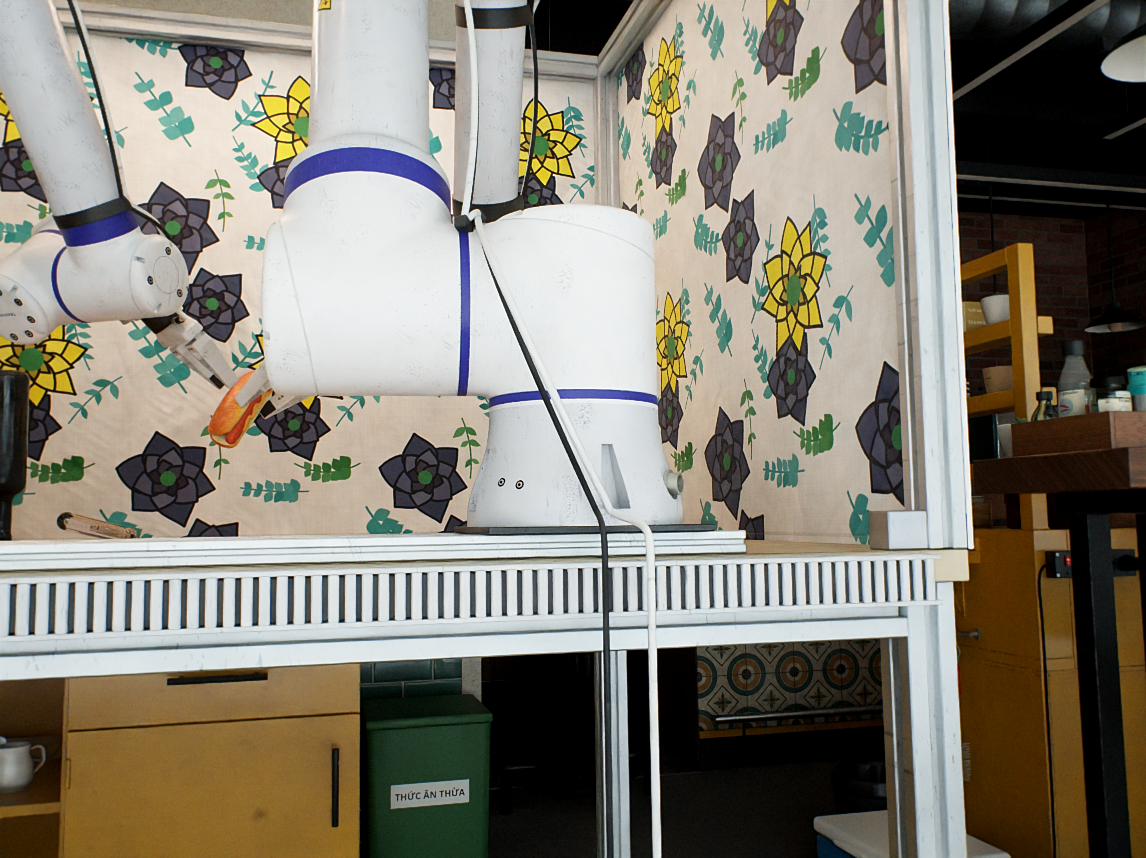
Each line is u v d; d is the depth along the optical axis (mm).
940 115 990
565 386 895
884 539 946
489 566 811
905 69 992
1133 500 1800
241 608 765
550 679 4169
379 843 2269
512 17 1252
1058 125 4891
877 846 2159
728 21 1505
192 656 790
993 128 4844
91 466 1767
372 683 2621
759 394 1391
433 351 894
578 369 896
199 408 1819
